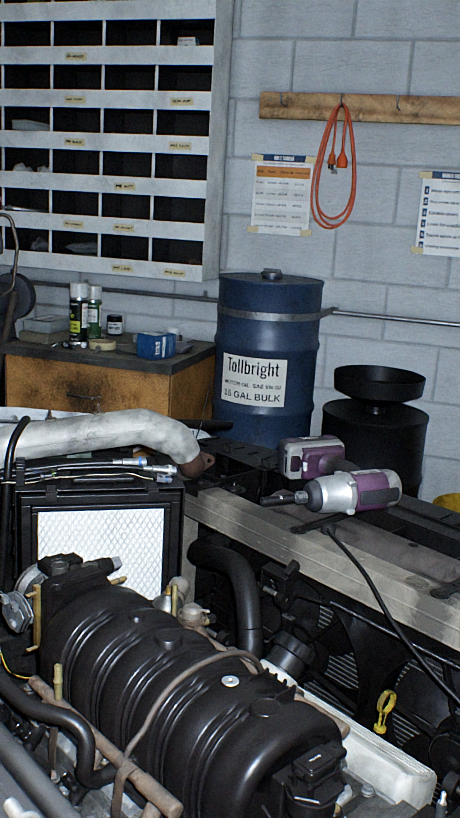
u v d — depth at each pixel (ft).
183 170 9.631
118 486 4.481
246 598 4.318
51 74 9.230
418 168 8.820
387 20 8.562
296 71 8.977
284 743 2.607
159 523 4.525
